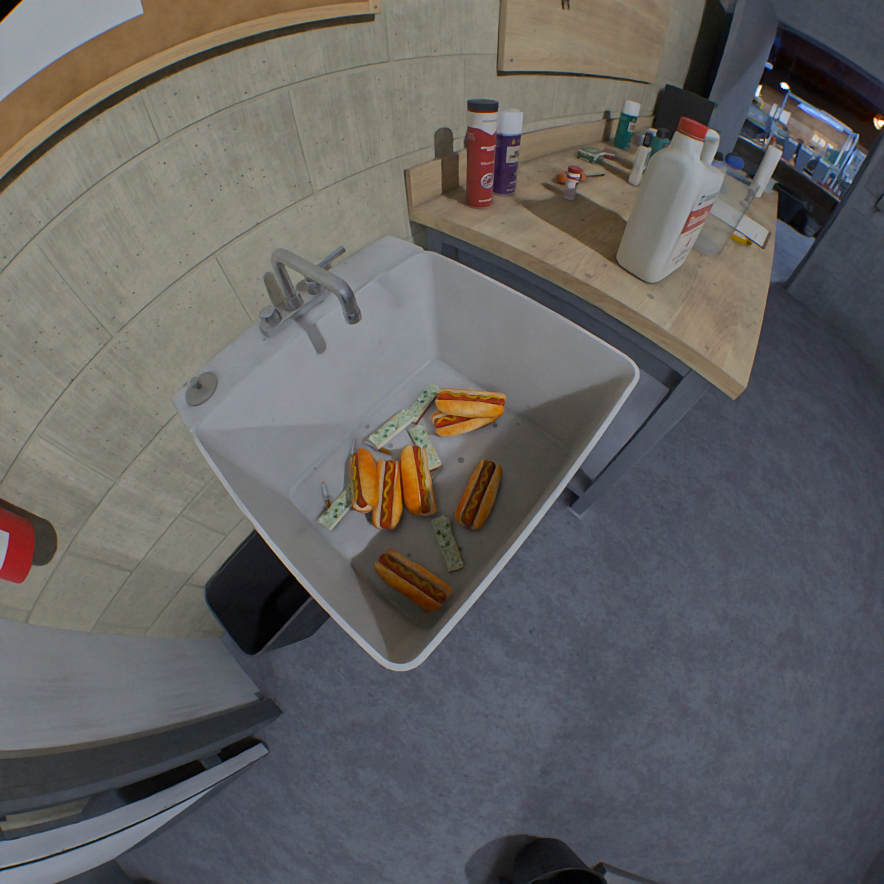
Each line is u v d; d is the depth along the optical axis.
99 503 0.445
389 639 0.424
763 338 1.791
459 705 1.010
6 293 0.162
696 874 0.596
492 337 0.706
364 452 0.733
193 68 0.182
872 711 0.770
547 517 1.294
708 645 1.066
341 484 0.756
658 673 1.036
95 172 0.185
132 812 0.283
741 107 1.161
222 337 0.524
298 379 0.595
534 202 0.674
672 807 0.785
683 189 0.376
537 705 1.008
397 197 0.624
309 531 0.631
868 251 1.278
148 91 0.163
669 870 0.635
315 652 1.069
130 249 0.297
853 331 1.783
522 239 0.597
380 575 0.625
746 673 0.999
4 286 0.155
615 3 0.432
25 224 0.141
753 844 0.609
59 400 0.306
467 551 0.700
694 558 1.216
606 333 0.690
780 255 2.415
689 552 1.227
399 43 0.340
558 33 0.469
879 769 0.568
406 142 0.531
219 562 0.860
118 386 0.394
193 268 0.401
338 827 0.777
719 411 1.519
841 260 1.523
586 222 0.642
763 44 0.668
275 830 0.736
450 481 0.763
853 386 1.691
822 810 0.585
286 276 0.490
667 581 1.182
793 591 1.126
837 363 1.779
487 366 0.788
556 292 0.640
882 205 0.936
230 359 0.520
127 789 0.667
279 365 0.541
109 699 0.413
